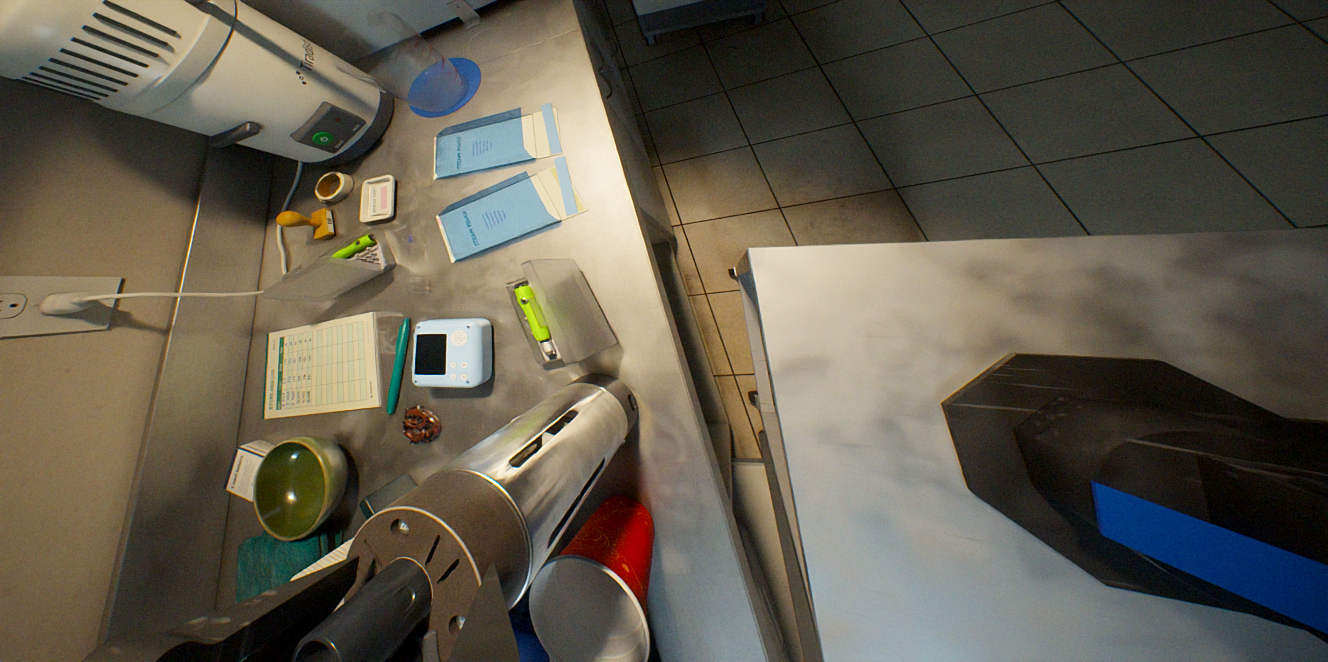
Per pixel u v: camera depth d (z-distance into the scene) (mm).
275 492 442
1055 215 943
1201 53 937
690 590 306
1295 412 274
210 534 481
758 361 908
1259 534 207
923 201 1051
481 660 96
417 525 154
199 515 478
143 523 436
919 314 368
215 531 485
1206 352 297
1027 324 339
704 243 1231
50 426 411
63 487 406
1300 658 245
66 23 334
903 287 379
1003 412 321
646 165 1108
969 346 348
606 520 300
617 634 253
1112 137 949
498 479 183
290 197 664
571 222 449
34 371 414
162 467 463
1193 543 213
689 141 1359
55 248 456
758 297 423
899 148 1112
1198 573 210
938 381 348
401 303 505
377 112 605
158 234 545
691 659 293
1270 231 304
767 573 774
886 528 331
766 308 417
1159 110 933
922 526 324
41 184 463
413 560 150
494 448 210
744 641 286
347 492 447
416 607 137
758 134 1276
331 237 596
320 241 603
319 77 519
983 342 345
